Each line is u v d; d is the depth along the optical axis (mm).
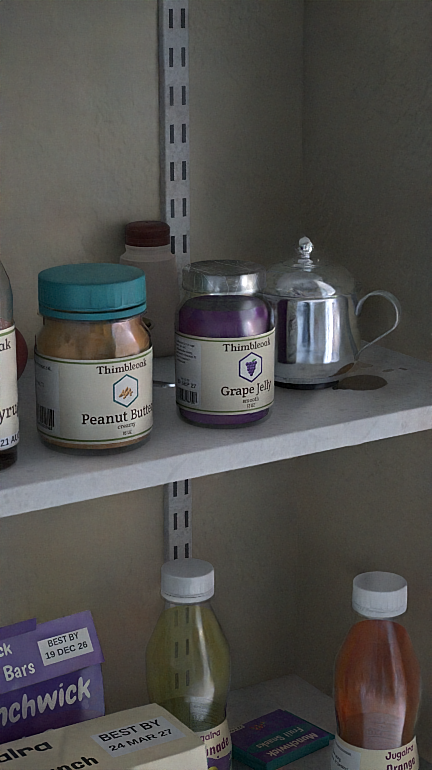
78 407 1044
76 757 1144
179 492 1426
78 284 1026
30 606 1381
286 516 1514
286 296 1180
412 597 1382
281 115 1405
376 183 1340
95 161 1315
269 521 1505
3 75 1253
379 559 1416
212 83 1359
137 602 1443
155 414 1154
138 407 1059
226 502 1471
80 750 1154
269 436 1102
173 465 1062
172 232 1359
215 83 1360
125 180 1335
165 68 1318
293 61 1399
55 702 1238
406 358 1309
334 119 1377
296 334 1187
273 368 1129
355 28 1333
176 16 1312
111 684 1448
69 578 1397
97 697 1263
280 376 1207
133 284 1040
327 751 1397
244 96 1379
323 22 1370
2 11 1240
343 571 1467
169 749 1155
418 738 1406
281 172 1419
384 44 1303
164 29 1310
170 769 1148
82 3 1276
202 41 1344
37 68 1267
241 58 1369
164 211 1352
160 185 1352
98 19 1287
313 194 1420
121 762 1137
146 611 1451
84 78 1292
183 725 1193
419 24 1262
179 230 1362
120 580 1427
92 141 1309
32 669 1223
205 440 1093
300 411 1161
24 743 1165
